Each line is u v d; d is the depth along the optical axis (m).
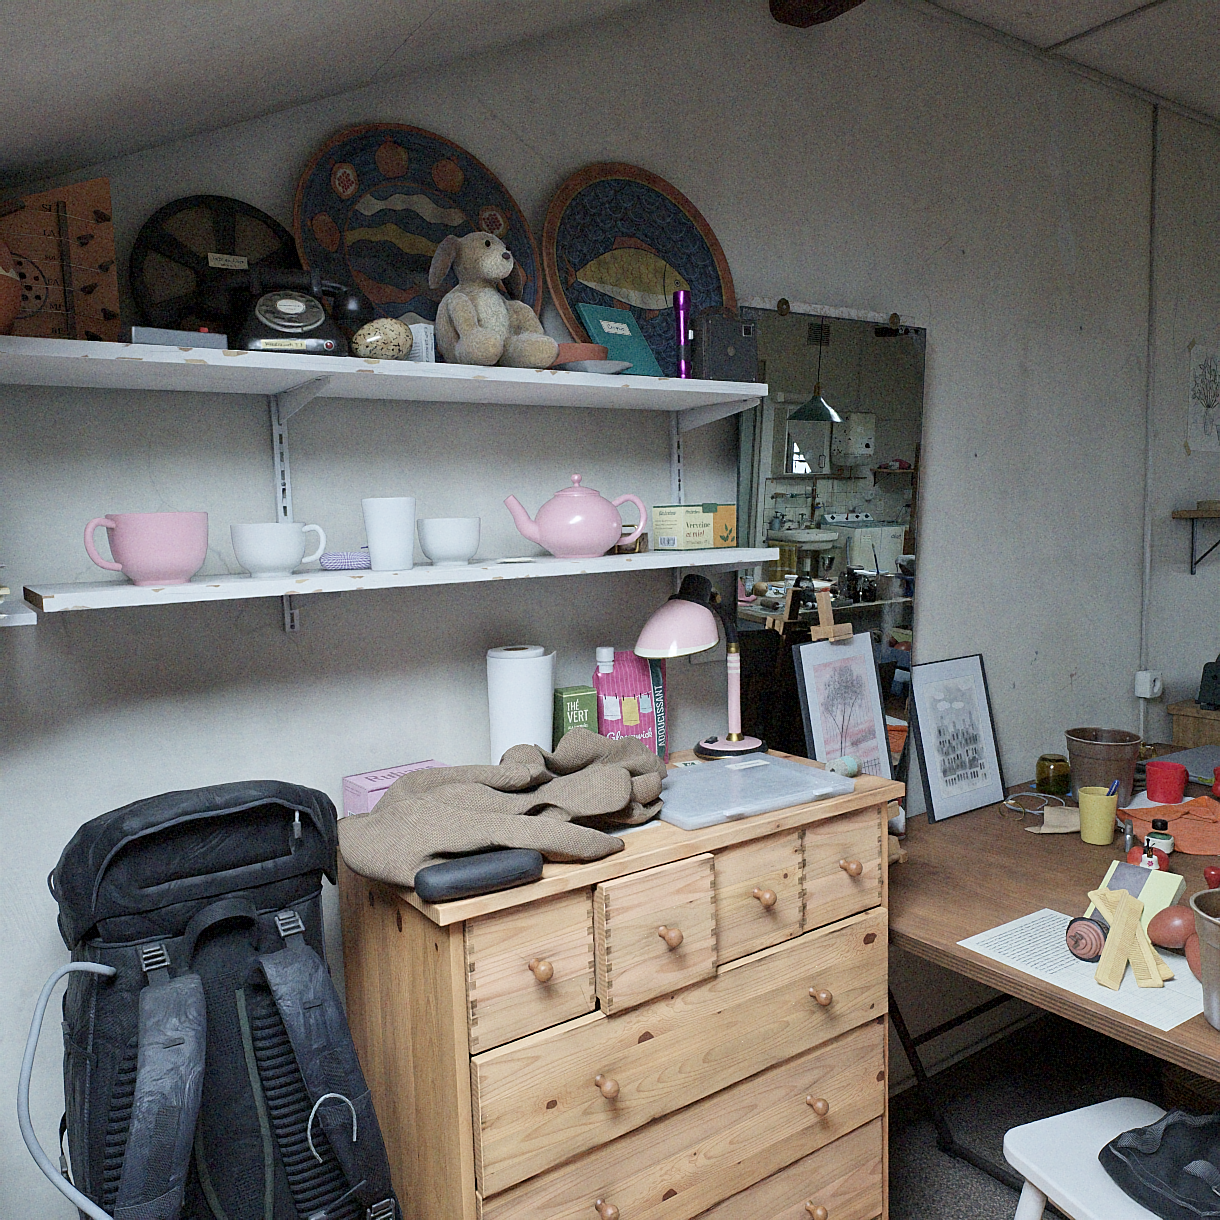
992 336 2.326
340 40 1.189
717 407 1.710
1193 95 2.650
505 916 1.207
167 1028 1.013
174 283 1.291
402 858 1.191
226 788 1.132
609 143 1.696
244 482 1.394
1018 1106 2.387
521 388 1.412
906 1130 2.309
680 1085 1.369
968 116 2.224
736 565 1.704
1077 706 2.637
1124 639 2.748
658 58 1.741
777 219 1.923
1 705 1.246
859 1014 1.573
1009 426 2.386
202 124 1.291
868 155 2.052
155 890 1.101
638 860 1.299
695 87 1.791
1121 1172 1.430
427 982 1.239
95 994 1.089
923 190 2.155
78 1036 1.096
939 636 2.289
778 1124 1.498
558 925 1.251
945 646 2.304
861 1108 1.606
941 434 2.245
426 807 1.236
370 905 1.386
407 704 1.555
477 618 1.614
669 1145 1.377
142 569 1.137
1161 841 1.945
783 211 1.930
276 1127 1.136
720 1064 1.409
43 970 1.292
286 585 1.183
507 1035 1.220
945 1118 2.349
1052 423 2.486
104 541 1.299
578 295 1.626
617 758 1.465
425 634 1.565
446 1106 1.222
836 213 2.012
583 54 1.655
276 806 1.170
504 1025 1.216
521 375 1.342
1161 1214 1.368
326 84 1.353
